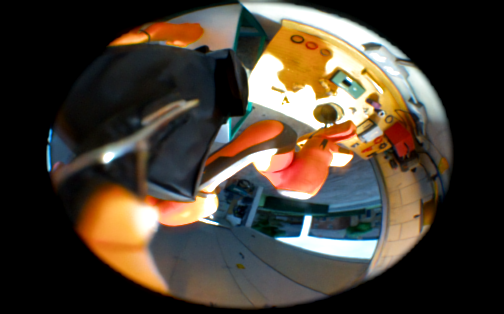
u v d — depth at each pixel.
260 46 0.434
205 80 0.103
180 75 0.060
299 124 1.385
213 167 0.167
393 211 0.330
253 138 0.169
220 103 0.161
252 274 0.410
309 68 0.271
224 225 4.068
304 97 0.417
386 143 0.430
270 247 1.260
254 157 0.171
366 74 0.159
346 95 0.323
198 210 0.181
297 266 0.503
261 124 0.179
